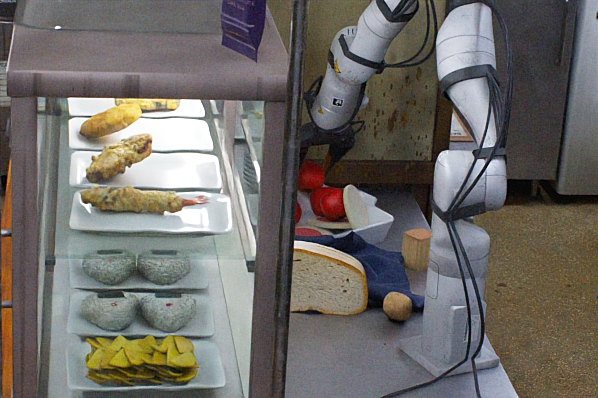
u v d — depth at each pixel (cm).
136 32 187.2
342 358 253.8
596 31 571.3
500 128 235.8
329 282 266.8
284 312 181.0
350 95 285.7
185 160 208.9
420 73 319.0
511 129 577.8
